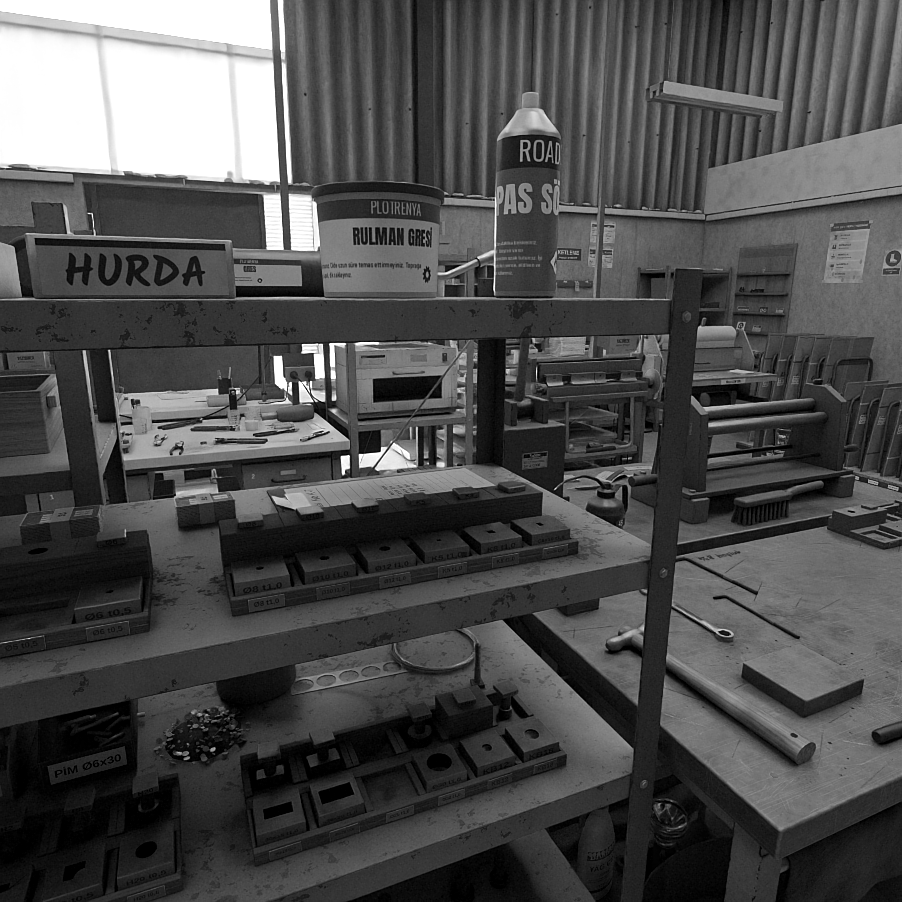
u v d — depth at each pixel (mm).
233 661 536
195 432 2758
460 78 5523
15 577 568
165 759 784
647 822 794
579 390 3474
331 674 965
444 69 5437
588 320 599
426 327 537
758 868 720
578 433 4128
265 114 4981
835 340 5060
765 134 6115
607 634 1026
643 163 6436
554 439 1326
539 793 736
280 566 612
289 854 652
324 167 5247
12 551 590
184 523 795
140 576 590
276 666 552
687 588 1187
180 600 603
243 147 4965
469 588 630
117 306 444
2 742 813
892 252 5083
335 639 569
